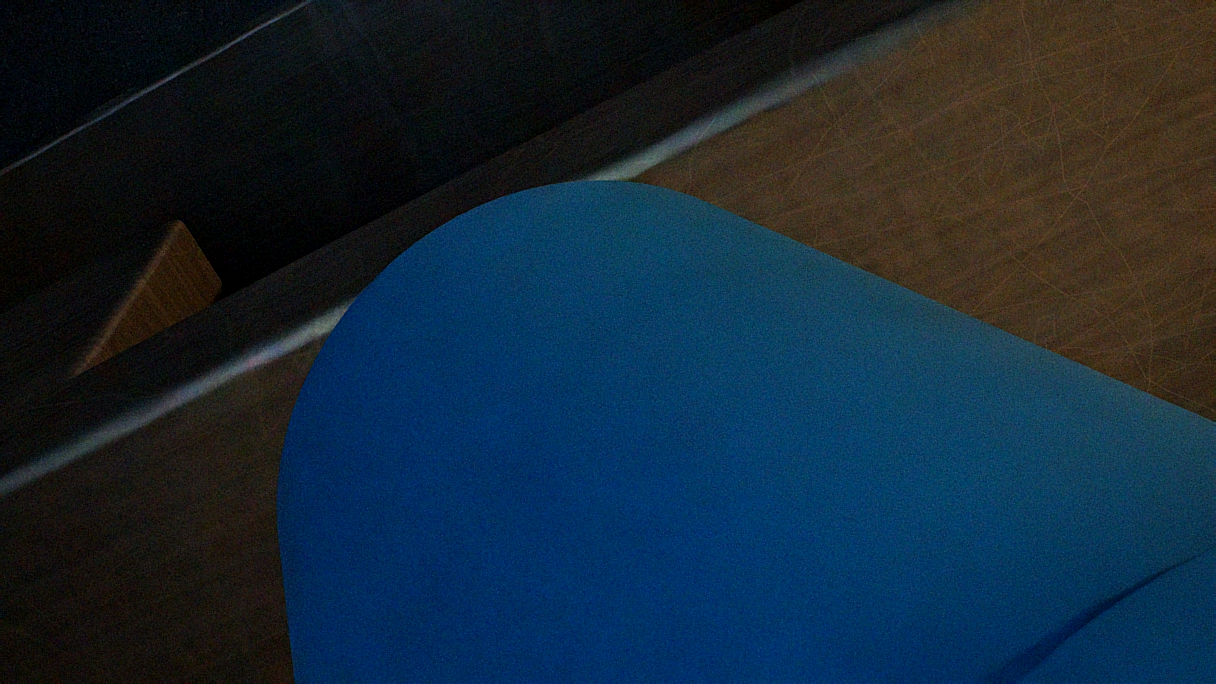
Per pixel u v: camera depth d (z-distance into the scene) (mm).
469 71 973
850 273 98
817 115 259
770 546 67
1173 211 266
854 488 67
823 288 92
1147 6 253
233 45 965
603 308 98
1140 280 270
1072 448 64
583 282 103
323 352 129
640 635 70
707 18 961
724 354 84
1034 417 67
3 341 398
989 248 268
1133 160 262
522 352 99
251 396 278
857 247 268
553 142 288
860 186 264
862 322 84
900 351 78
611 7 958
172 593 293
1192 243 268
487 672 80
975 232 267
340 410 118
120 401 284
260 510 286
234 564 290
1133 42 255
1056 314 273
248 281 1023
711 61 283
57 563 290
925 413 70
